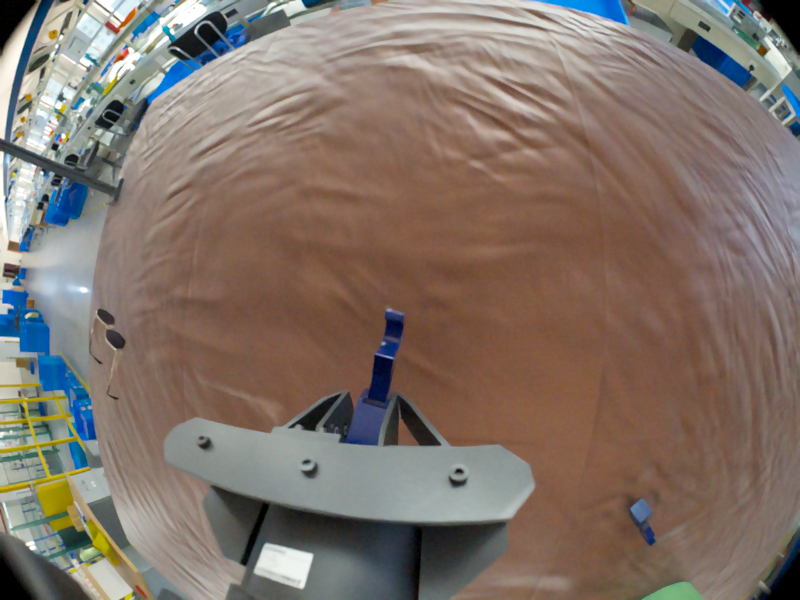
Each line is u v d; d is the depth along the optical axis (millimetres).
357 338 243
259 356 262
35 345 2206
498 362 217
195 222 305
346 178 260
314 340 251
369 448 66
